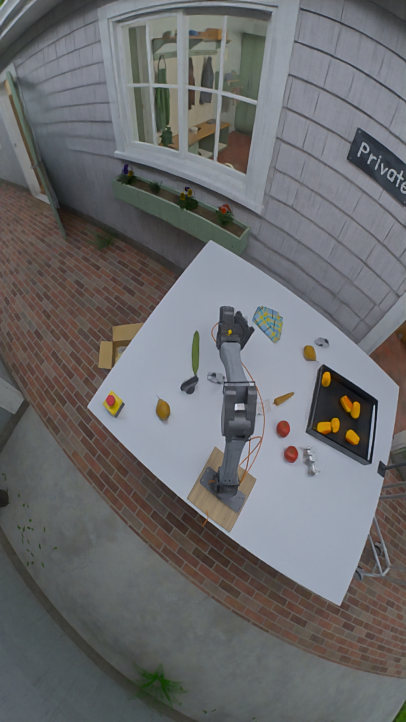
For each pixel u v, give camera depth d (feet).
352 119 1.887
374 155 2.002
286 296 4.038
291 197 3.544
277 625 4.248
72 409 6.111
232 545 5.055
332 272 4.019
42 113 4.943
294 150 2.883
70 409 6.109
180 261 7.091
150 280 7.667
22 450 5.616
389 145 1.742
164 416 3.092
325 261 3.986
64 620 4.029
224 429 1.994
